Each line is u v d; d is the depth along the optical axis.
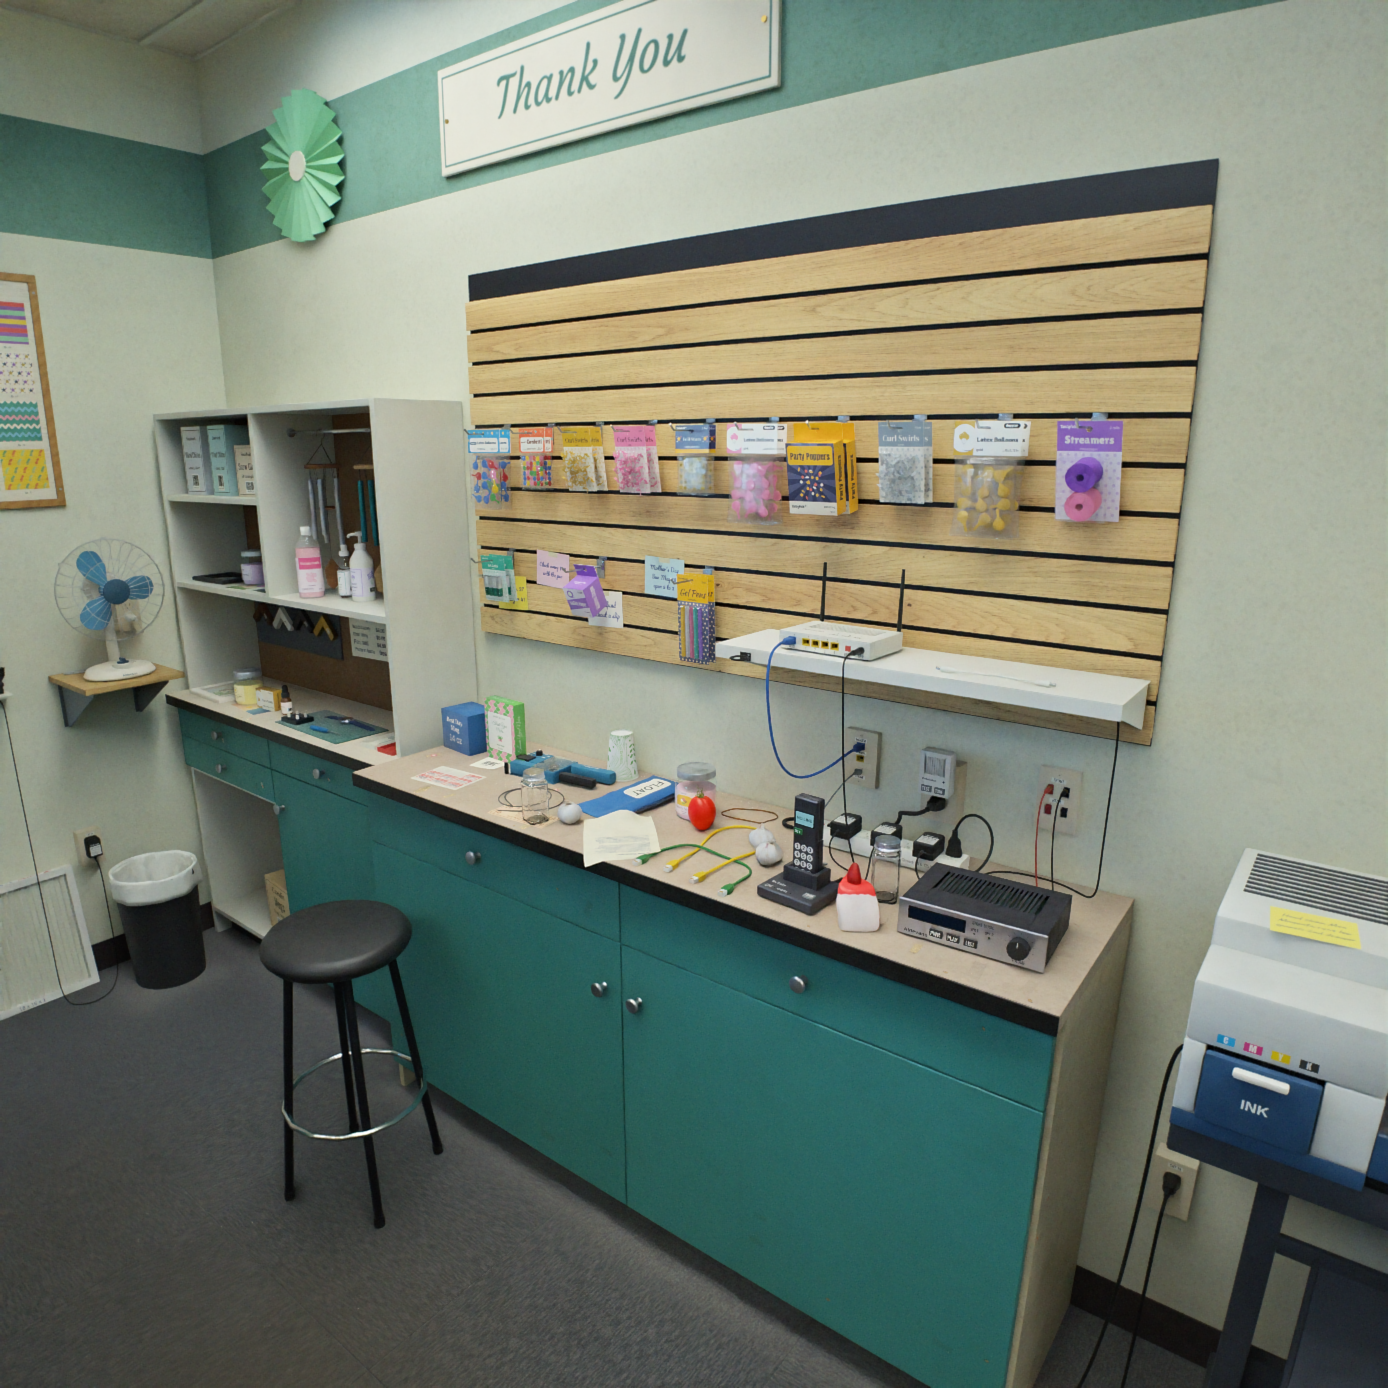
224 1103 2.453
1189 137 1.342
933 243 1.585
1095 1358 1.739
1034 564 1.596
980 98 1.507
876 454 1.730
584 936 1.909
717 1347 1.778
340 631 2.950
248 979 3.045
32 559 2.740
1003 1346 1.487
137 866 3.046
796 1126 1.663
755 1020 1.671
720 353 1.888
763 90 1.729
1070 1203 1.638
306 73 2.533
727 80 1.761
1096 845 1.650
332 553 2.830
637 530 2.115
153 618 3.053
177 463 2.975
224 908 3.295
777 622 1.939
